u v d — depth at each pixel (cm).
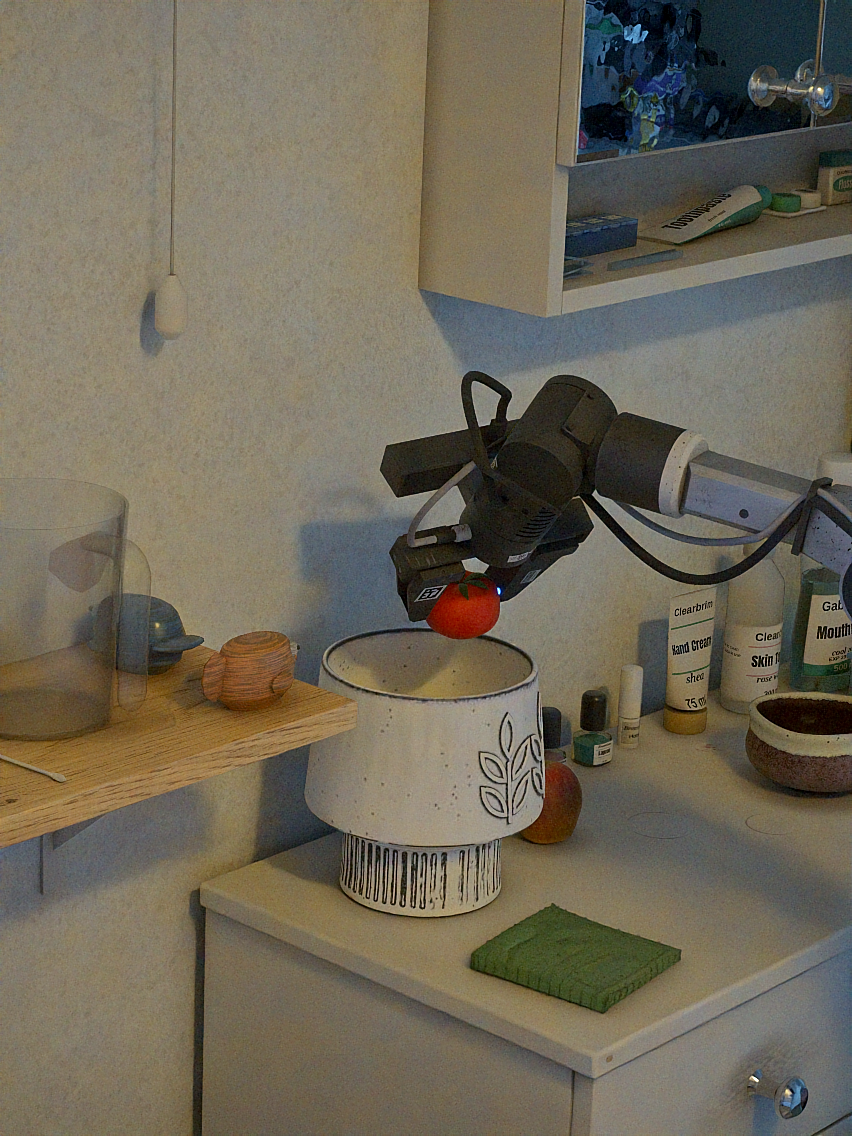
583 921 209.8
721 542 188.3
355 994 208.2
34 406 195.5
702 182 243.9
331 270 214.2
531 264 213.5
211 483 210.0
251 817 221.8
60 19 189.3
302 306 212.8
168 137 198.9
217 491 210.6
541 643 244.2
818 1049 215.6
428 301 223.1
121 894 213.0
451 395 227.8
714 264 227.8
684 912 214.7
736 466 187.2
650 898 216.9
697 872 221.9
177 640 195.5
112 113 194.6
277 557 217.1
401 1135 207.9
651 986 202.4
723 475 185.6
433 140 217.7
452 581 202.3
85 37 191.2
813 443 268.2
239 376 209.5
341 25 208.9
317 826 227.9
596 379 241.3
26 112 189.0
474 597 207.2
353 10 209.5
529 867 221.5
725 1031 205.1
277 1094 216.4
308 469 217.4
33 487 197.1
